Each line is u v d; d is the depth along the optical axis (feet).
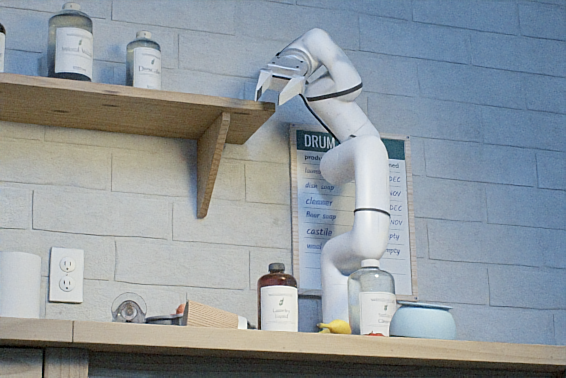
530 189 10.757
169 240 9.581
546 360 7.861
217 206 9.778
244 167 9.951
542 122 10.977
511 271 10.456
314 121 10.258
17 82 8.756
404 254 10.136
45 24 9.755
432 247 10.278
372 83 10.536
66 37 9.169
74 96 8.982
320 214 9.996
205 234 9.677
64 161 9.477
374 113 10.458
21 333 6.862
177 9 10.145
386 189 9.028
